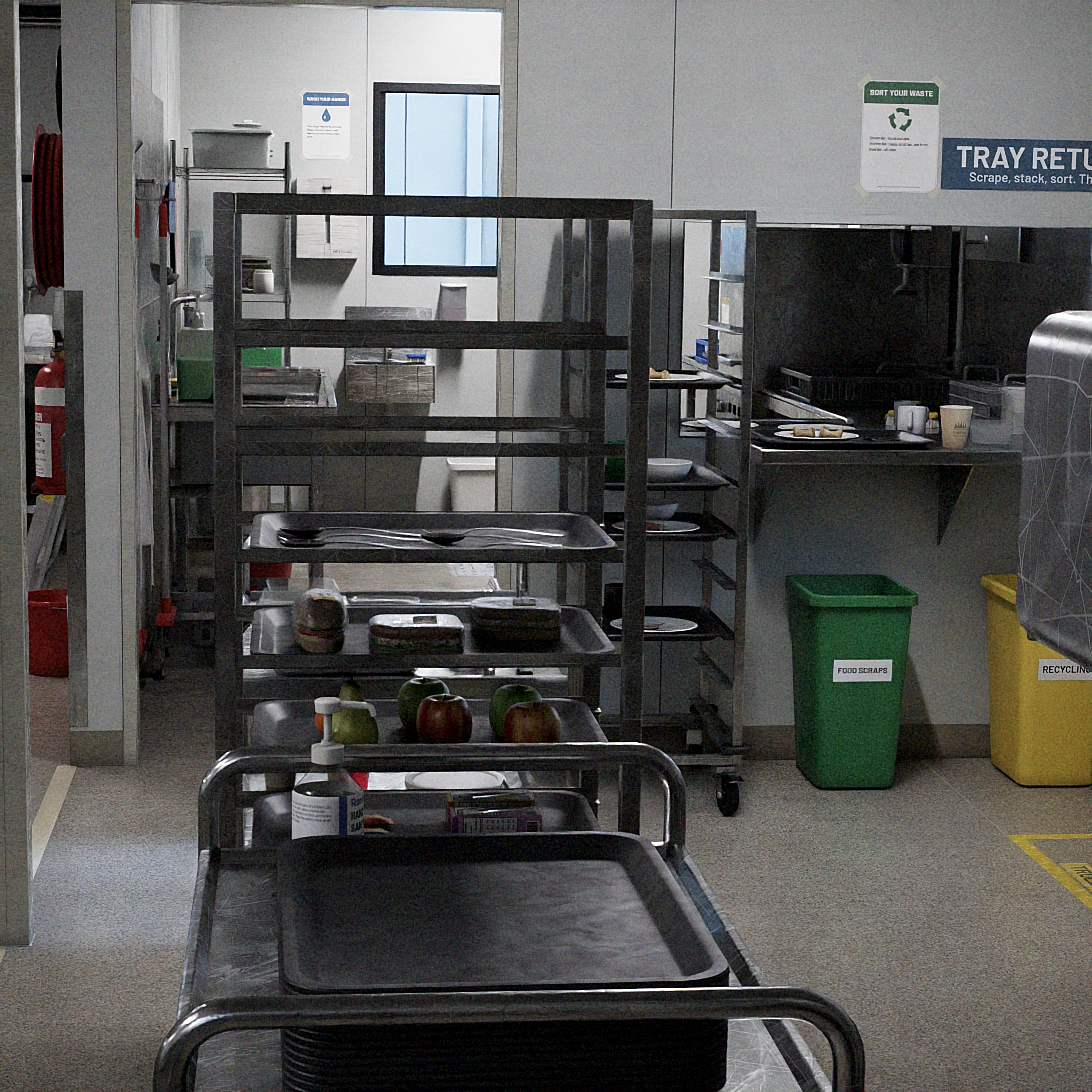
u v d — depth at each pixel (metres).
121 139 6.274
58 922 5.078
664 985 1.829
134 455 6.399
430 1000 1.748
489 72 10.782
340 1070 1.807
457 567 10.278
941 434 6.728
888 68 6.467
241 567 3.202
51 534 8.269
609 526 6.276
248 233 10.772
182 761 6.581
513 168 6.395
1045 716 6.382
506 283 6.438
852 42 6.446
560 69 6.373
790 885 5.450
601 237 3.189
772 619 6.658
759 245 8.489
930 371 8.615
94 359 6.353
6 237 4.696
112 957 4.847
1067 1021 4.548
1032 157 6.541
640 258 2.803
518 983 1.819
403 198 2.763
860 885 5.459
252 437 8.088
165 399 7.358
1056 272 7.481
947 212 6.541
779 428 6.928
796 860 5.664
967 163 6.524
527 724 2.971
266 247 10.790
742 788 6.371
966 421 6.312
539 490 6.534
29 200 10.647
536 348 2.831
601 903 2.100
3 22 4.636
